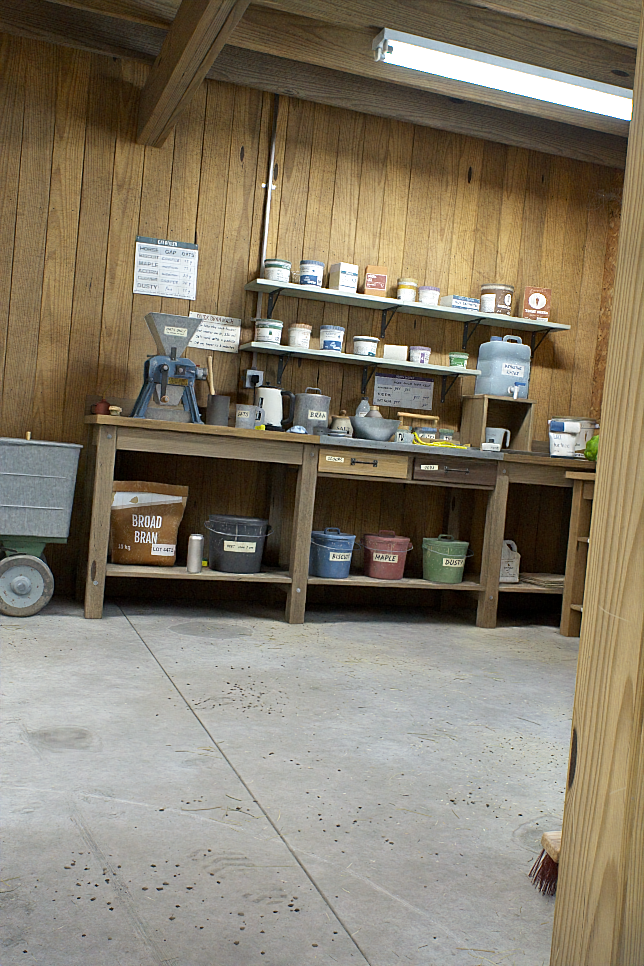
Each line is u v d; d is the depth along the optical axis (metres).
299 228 4.823
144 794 2.088
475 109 4.674
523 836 2.040
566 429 4.917
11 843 1.786
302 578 4.329
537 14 3.418
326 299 4.823
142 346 4.595
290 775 2.293
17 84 4.344
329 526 4.974
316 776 2.302
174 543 4.321
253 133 4.719
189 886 1.674
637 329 1.307
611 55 3.990
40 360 4.443
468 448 4.759
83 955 1.425
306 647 3.823
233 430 4.154
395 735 2.704
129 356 4.577
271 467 4.771
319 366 4.900
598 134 4.913
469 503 5.232
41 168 4.398
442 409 5.145
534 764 2.550
